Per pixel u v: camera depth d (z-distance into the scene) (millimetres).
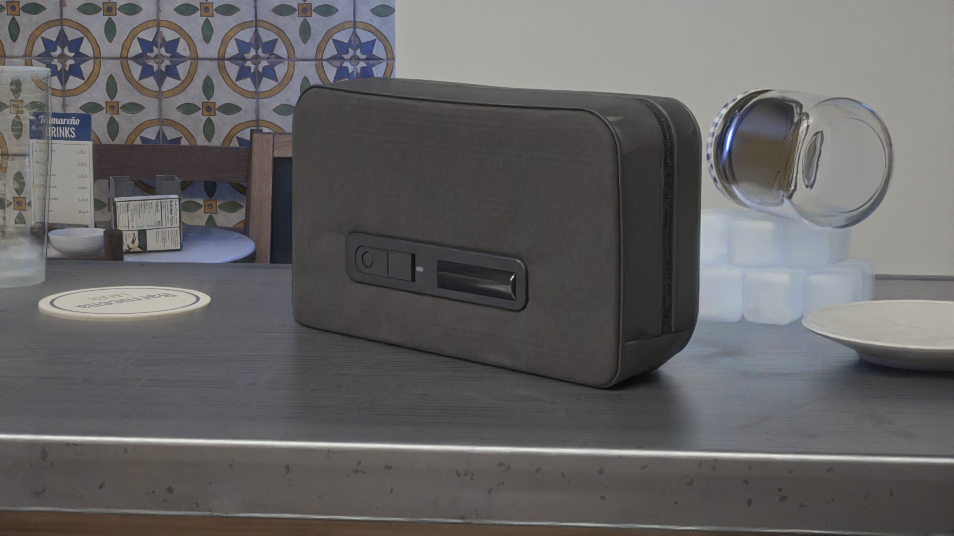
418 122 1059
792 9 2057
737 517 892
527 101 1026
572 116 990
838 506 887
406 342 1093
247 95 4422
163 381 1019
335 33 4384
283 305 1216
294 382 1018
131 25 4424
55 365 1055
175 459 913
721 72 2072
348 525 1098
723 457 889
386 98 1076
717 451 891
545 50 2084
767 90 1197
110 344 1106
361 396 988
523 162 1015
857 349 1047
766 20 2061
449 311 1067
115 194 3678
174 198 3602
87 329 1146
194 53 4420
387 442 905
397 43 2095
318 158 1123
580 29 2078
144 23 4421
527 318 1029
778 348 1098
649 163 992
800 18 2058
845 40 2057
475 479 901
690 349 1095
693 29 2068
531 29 2082
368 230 1104
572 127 990
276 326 1155
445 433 918
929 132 2064
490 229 1039
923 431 923
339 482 907
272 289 1267
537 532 1088
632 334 997
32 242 3713
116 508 919
